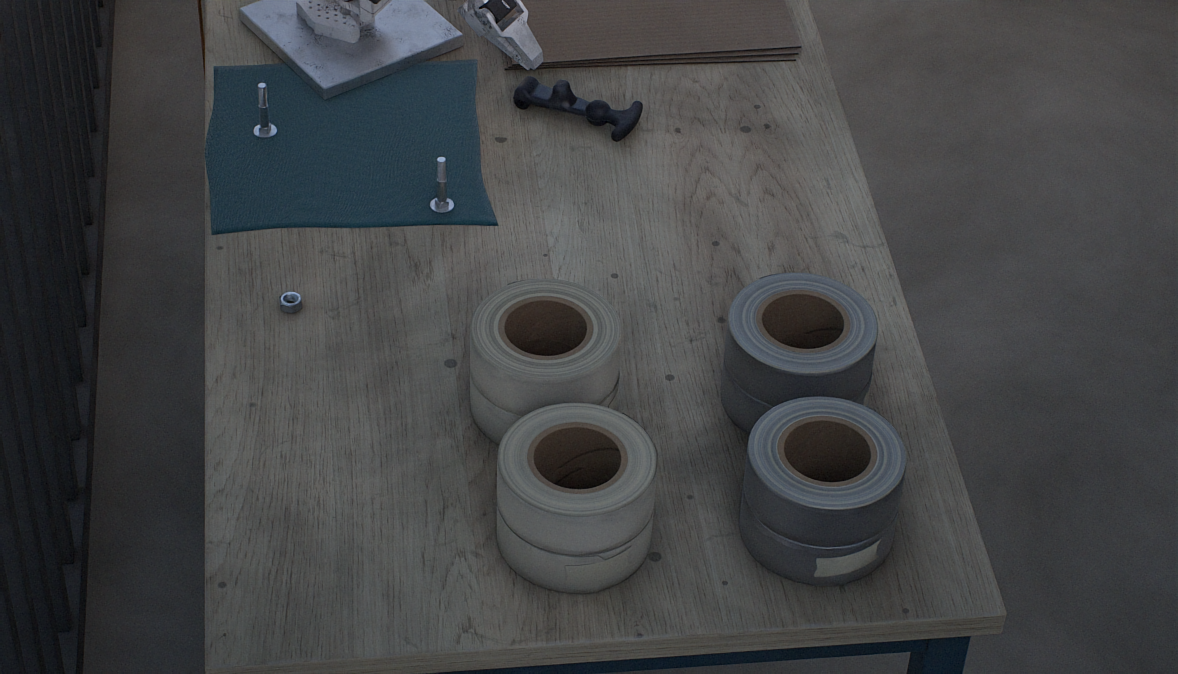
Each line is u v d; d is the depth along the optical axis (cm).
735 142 256.3
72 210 325.9
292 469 218.3
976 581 210.7
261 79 261.9
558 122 257.9
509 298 221.5
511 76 263.8
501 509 207.4
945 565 212.0
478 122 257.5
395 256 240.7
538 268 240.0
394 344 231.1
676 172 252.1
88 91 352.7
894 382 229.3
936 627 208.3
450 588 208.2
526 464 205.7
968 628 208.9
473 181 249.9
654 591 208.7
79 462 307.0
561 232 244.3
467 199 247.6
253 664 201.5
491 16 252.9
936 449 222.7
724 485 218.4
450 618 205.7
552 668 209.3
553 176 251.0
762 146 255.9
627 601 207.7
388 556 210.8
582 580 206.9
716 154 254.6
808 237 244.9
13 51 267.7
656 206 247.9
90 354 322.0
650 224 245.7
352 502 215.5
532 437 208.1
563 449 210.9
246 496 215.6
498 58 266.2
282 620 205.0
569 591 207.9
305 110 258.0
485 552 211.5
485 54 266.7
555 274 239.4
